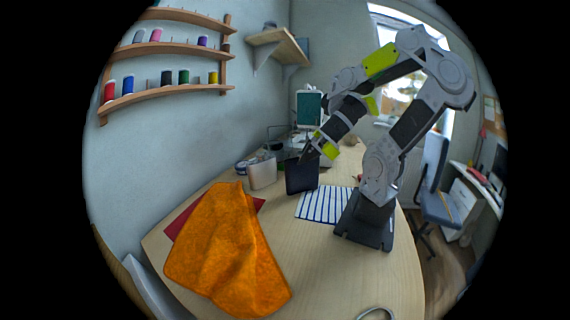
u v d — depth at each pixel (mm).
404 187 966
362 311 81
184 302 62
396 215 247
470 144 503
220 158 451
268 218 268
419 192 707
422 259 518
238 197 304
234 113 485
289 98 1061
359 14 513
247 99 547
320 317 86
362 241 193
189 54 194
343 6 507
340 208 292
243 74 472
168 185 245
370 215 221
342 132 261
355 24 589
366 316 70
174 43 114
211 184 375
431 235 681
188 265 130
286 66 823
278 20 565
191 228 207
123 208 93
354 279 137
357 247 193
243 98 518
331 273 154
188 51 177
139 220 136
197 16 115
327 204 308
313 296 120
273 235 228
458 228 280
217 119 404
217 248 167
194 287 97
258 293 119
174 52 145
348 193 343
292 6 614
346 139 738
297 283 141
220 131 431
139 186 152
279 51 567
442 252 445
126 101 70
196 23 143
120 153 95
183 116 269
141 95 101
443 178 827
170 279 86
